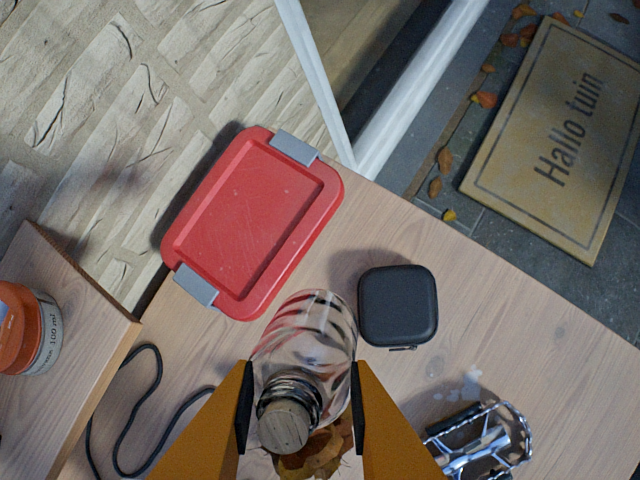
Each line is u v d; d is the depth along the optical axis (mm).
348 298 494
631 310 1169
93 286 319
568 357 430
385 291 455
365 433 130
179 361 520
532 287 454
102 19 315
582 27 1384
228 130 543
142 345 529
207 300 456
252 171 489
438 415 448
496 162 1337
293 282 511
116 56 347
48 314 300
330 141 804
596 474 394
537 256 1271
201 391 502
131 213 475
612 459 393
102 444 519
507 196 1309
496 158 1340
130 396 524
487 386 443
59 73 311
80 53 317
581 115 1305
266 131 489
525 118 1345
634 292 1177
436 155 1407
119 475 501
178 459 113
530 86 1363
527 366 438
